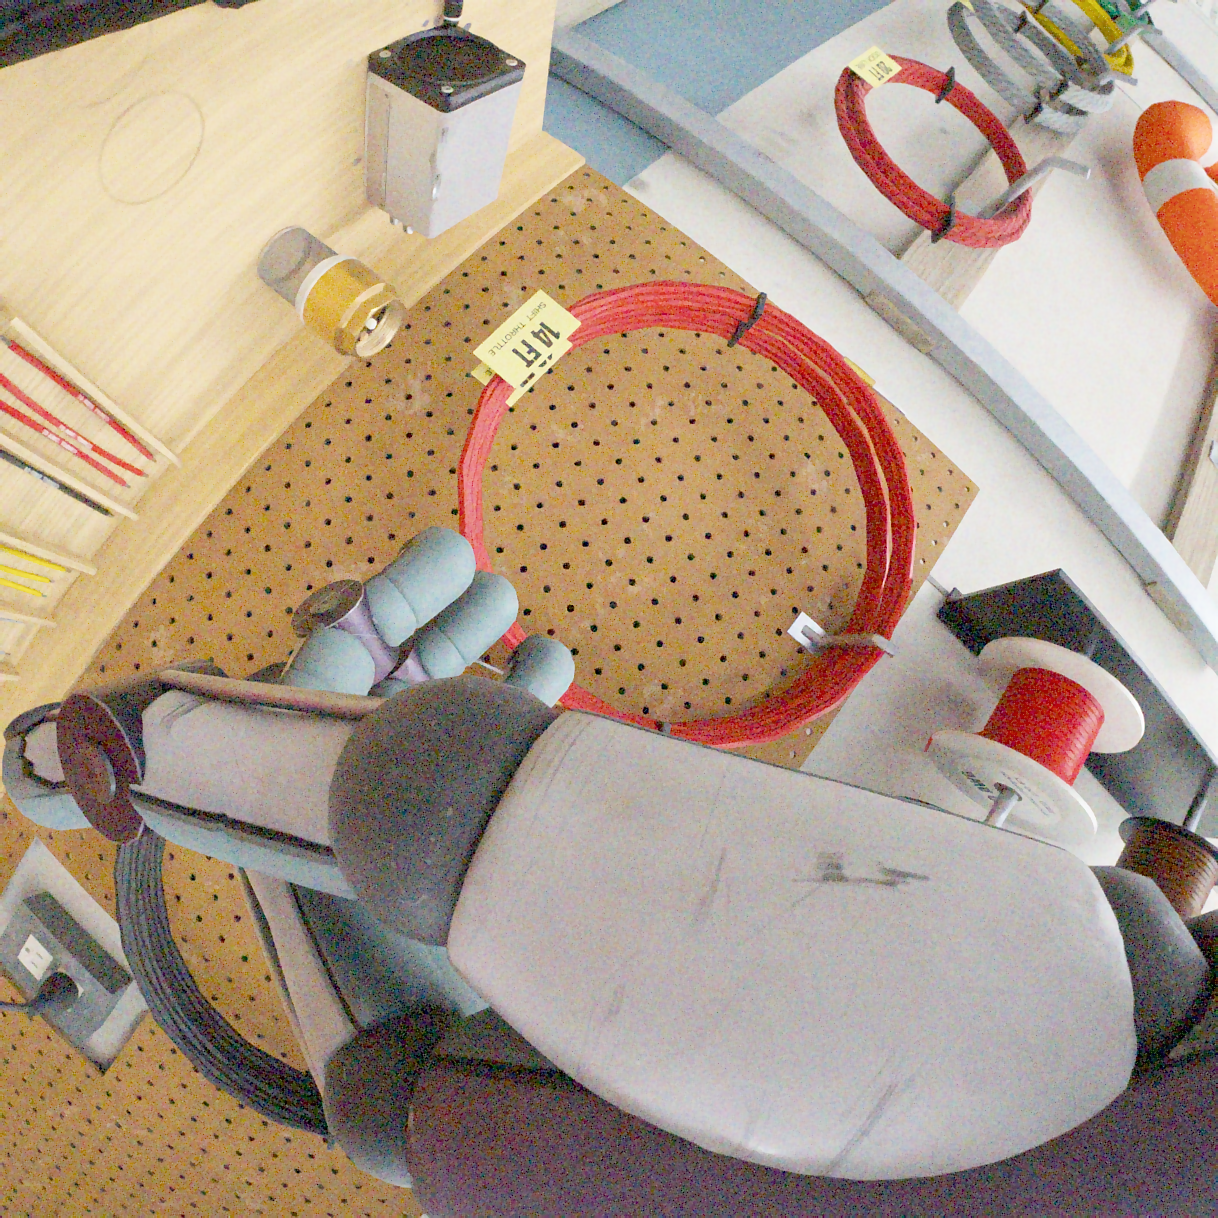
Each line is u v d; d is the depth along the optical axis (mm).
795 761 590
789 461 629
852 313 693
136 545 512
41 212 254
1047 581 511
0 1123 400
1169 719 515
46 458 364
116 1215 426
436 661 130
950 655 654
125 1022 474
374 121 418
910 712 638
